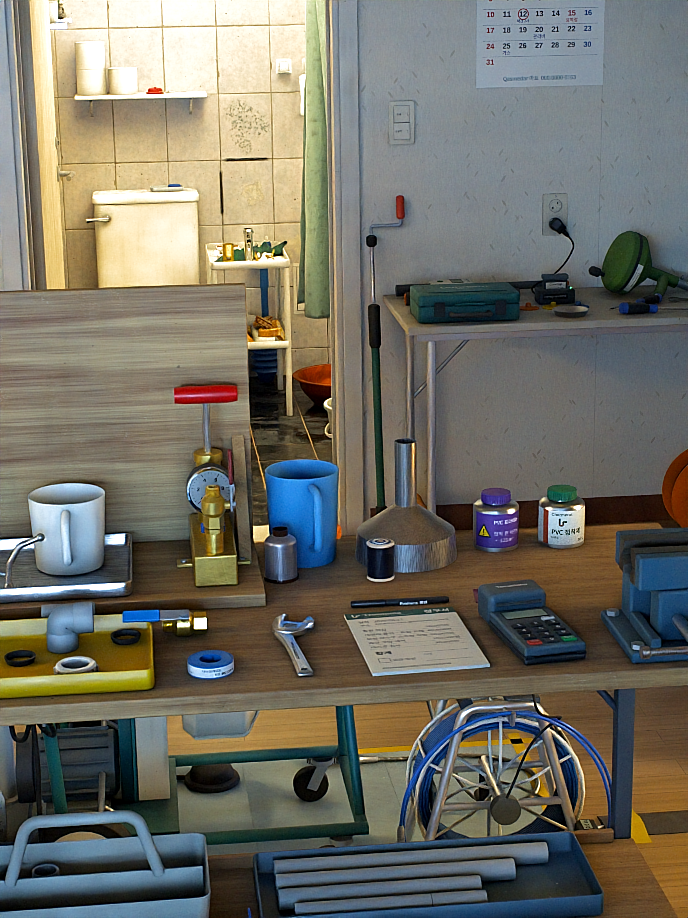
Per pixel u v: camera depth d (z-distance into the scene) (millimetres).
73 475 2645
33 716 2151
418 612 2422
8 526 2654
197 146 7084
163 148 7072
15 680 2163
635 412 5341
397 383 5234
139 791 3355
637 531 2349
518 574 2576
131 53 6962
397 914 2593
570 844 2814
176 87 7016
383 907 2611
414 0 4952
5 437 2618
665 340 5292
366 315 5170
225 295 2600
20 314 2574
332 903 2610
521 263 5182
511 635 2286
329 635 2356
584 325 4732
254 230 7197
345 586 2538
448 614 2413
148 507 2671
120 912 2554
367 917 2589
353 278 5125
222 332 2614
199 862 2755
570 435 5337
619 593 2493
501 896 2686
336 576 2579
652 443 5373
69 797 3384
